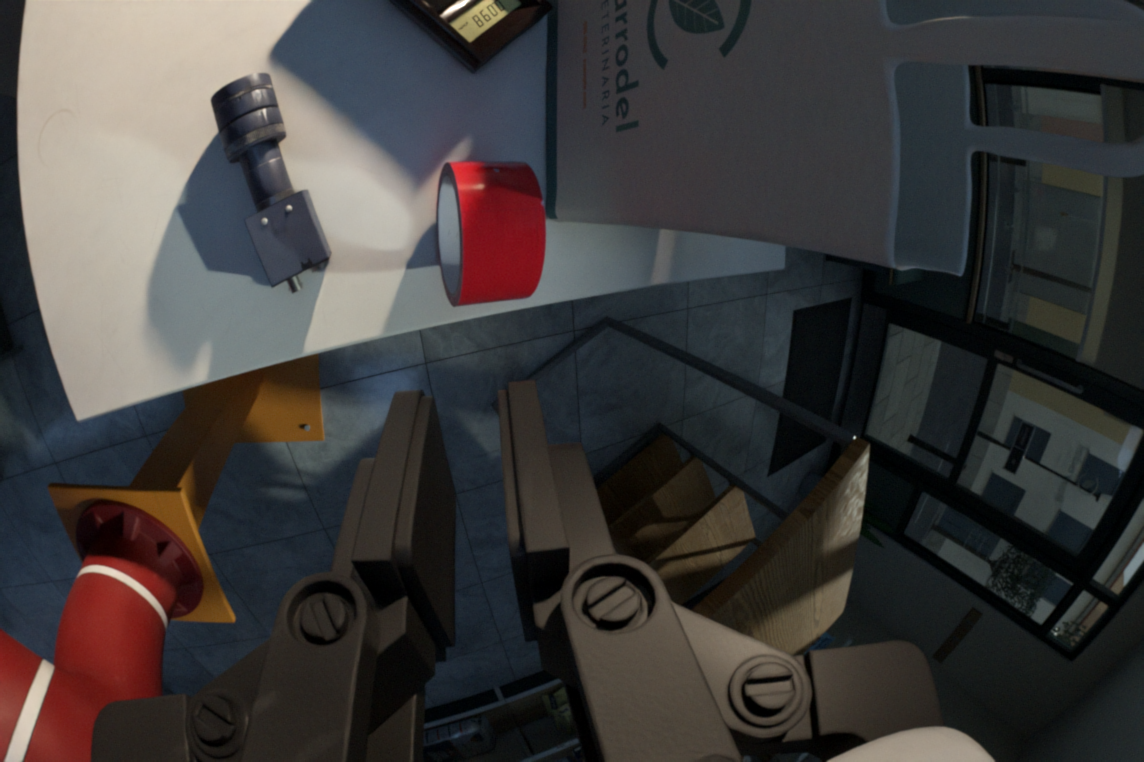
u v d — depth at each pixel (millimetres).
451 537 78
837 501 669
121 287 185
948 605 1785
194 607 369
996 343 1476
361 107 235
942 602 1833
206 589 383
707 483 1661
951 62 63
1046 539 1198
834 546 773
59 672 96
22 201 108
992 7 79
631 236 368
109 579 233
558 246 342
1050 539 1182
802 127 119
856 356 2409
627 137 213
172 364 225
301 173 233
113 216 166
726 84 143
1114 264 725
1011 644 1277
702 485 1650
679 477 1560
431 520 62
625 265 376
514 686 1990
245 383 842
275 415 1059
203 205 204
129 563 270
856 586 2558
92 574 220
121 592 236
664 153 189
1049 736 721
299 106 214
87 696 106
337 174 246
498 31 231
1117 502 795
